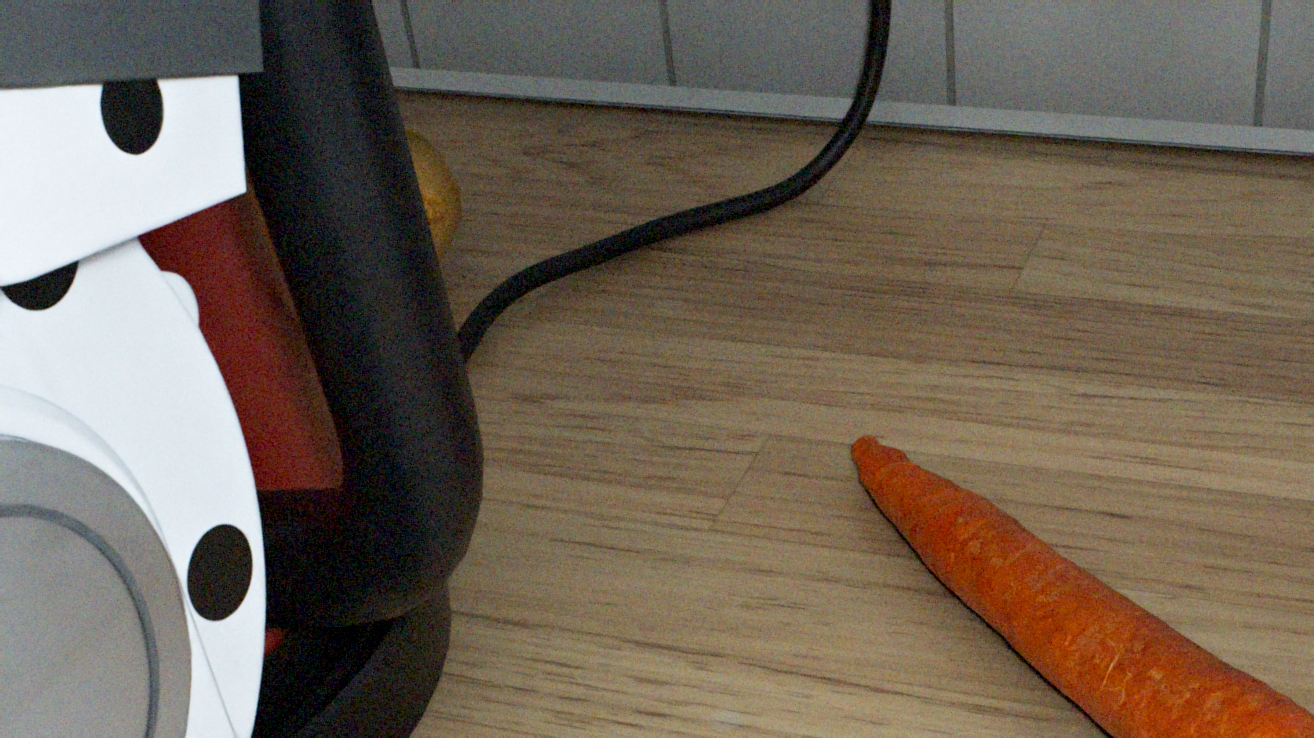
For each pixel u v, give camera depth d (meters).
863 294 0.500
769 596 0.396
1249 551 0.398
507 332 0.495
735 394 0.463
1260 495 0.414
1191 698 0.321
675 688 0.373
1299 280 0.492
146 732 0.148
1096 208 0.533
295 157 0.244
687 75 0.602
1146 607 0.385
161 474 0.158
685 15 0.589
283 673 0.339
